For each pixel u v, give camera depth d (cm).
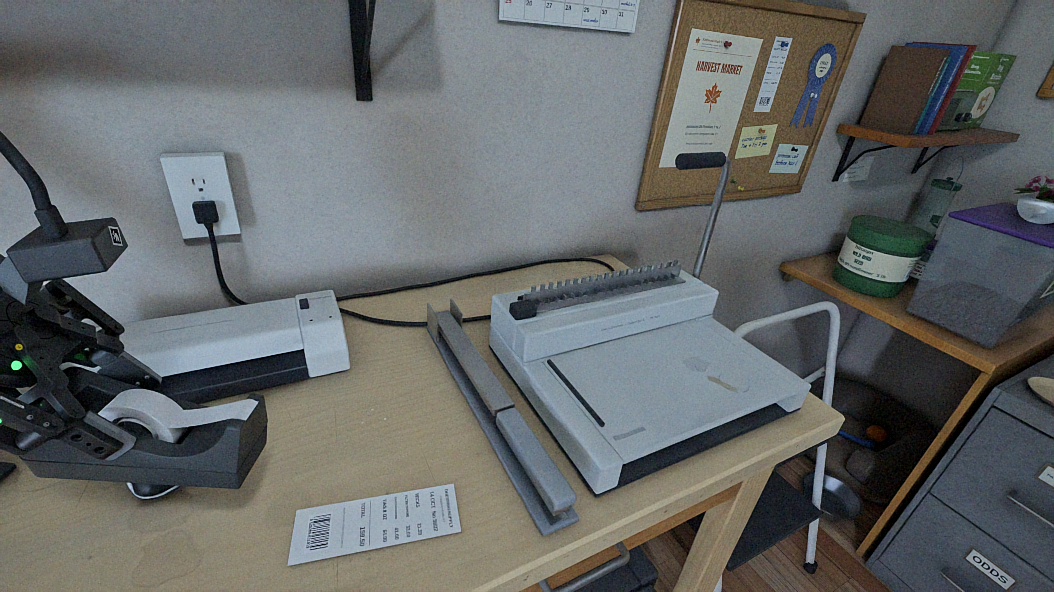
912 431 173.4
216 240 73.2
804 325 180.0
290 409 60.1
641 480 54.9
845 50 117.2
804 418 66.6
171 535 44.9
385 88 74.2
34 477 49.0
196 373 59.9
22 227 62.0
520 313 63.7
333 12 66.6
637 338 71.9
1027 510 104.9
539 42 82.1
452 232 91.6
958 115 133.2
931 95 118.9
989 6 138.7
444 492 51.1
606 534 49.3
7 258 27.9
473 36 76.7
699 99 102.9
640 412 57.7
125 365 37.3
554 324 64.3
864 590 136.8
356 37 68.8
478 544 46.6
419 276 92.8
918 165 161.9
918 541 129.1
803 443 64.3
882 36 123.0
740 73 104.9
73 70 57.3
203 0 59.8
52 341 32.3
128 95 60.7
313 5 65.2
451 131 82.3
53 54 56.0
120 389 36.9
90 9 55.6
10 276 28.4
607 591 82.3
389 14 69.8
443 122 80.9
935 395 179.1
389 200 82.9
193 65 62.3
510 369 67.9
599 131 96.4
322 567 43.4
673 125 103.0
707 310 77.8
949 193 151.5
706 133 108.6
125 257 68.8
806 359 195.4
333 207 79.1
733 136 113.2
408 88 75.8
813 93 118.6
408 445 56.6
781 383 65.1
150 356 56.8
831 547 147.9
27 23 53.9
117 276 69.4
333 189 77.7
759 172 123.8
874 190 157.3
